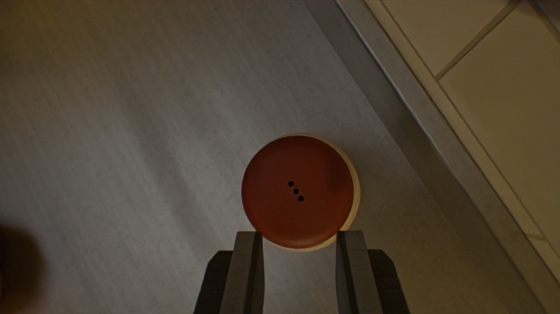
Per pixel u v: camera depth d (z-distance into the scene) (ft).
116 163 0.846
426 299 0.765
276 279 0.794
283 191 0.450
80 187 0.849
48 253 0.841
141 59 0.864
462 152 0.594
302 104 0.823
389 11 0.570
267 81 0.834
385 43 0.620
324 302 0.782
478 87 0.463
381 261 0.353
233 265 0.334
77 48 0.879
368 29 0.625
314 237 0.446
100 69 0.870
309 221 0.444
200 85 0.846
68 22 0.887
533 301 0.580
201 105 0.842
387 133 0.802
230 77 0.842
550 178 0.434
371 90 0.736
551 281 0.567
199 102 0.843
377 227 0.786
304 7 0.842
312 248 0.532
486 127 0.501
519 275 0.575
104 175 0.846
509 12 0.344
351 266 0.329
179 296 0.808
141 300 0.814
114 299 0.819
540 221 0.513
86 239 0.837
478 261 0.732
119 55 0.869
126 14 0.877
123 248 0.828
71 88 0.872
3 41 0.897
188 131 0.839
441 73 0.531
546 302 0.565
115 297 0.820
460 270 0.765
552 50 0.323
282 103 0.827
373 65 0.638
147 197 0.833
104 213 0.839
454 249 0.769
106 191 0.843
